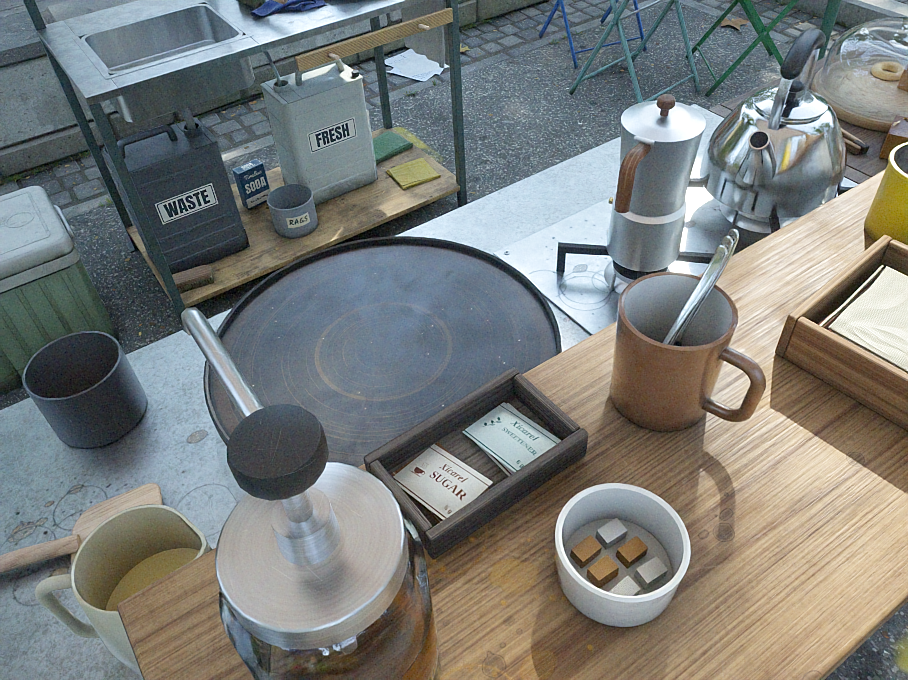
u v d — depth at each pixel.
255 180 2.605
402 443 0.535
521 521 0.516
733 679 0.435
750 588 0.474
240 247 2.473
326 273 0.943
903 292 0.610
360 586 0.318
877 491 0.519
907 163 0.708
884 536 0.494
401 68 3.627
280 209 2.436
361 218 2.583
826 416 0.567
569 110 3.258
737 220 1.120
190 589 0.492
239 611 0.313
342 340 0.855
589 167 1.261
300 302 0.906
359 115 2.540
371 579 0.320
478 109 3.304
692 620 0.461
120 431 0.888
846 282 0.619
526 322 0.862
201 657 0.460
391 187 2.711
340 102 2.466
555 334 0.838
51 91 2.984
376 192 2.693
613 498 0.492
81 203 2.929
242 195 2.622
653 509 0.483
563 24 3.908
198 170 2.232
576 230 1.133
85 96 1.810
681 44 3.666
